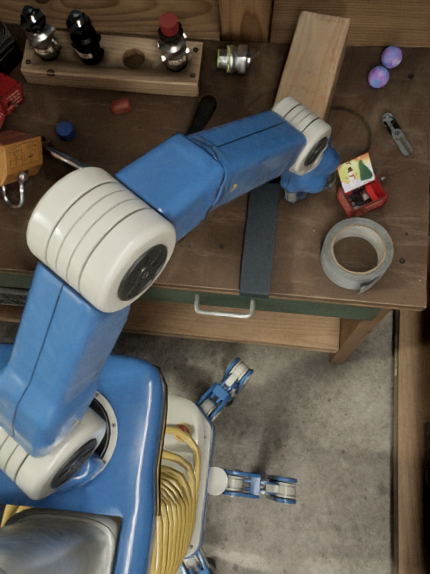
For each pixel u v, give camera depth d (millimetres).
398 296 973
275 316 1653
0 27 1105
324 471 1737
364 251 998
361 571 1661
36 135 1027
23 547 612
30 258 1029
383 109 1072
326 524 1697
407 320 1708
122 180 513
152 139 1082
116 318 551
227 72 1094
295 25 1133
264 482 1505
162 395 844
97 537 802
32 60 1097
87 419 686
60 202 474
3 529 707
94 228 466
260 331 1643
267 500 1723
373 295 976
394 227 1007
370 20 1125
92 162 1076
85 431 672
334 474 1733
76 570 694
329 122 1071
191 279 1002
